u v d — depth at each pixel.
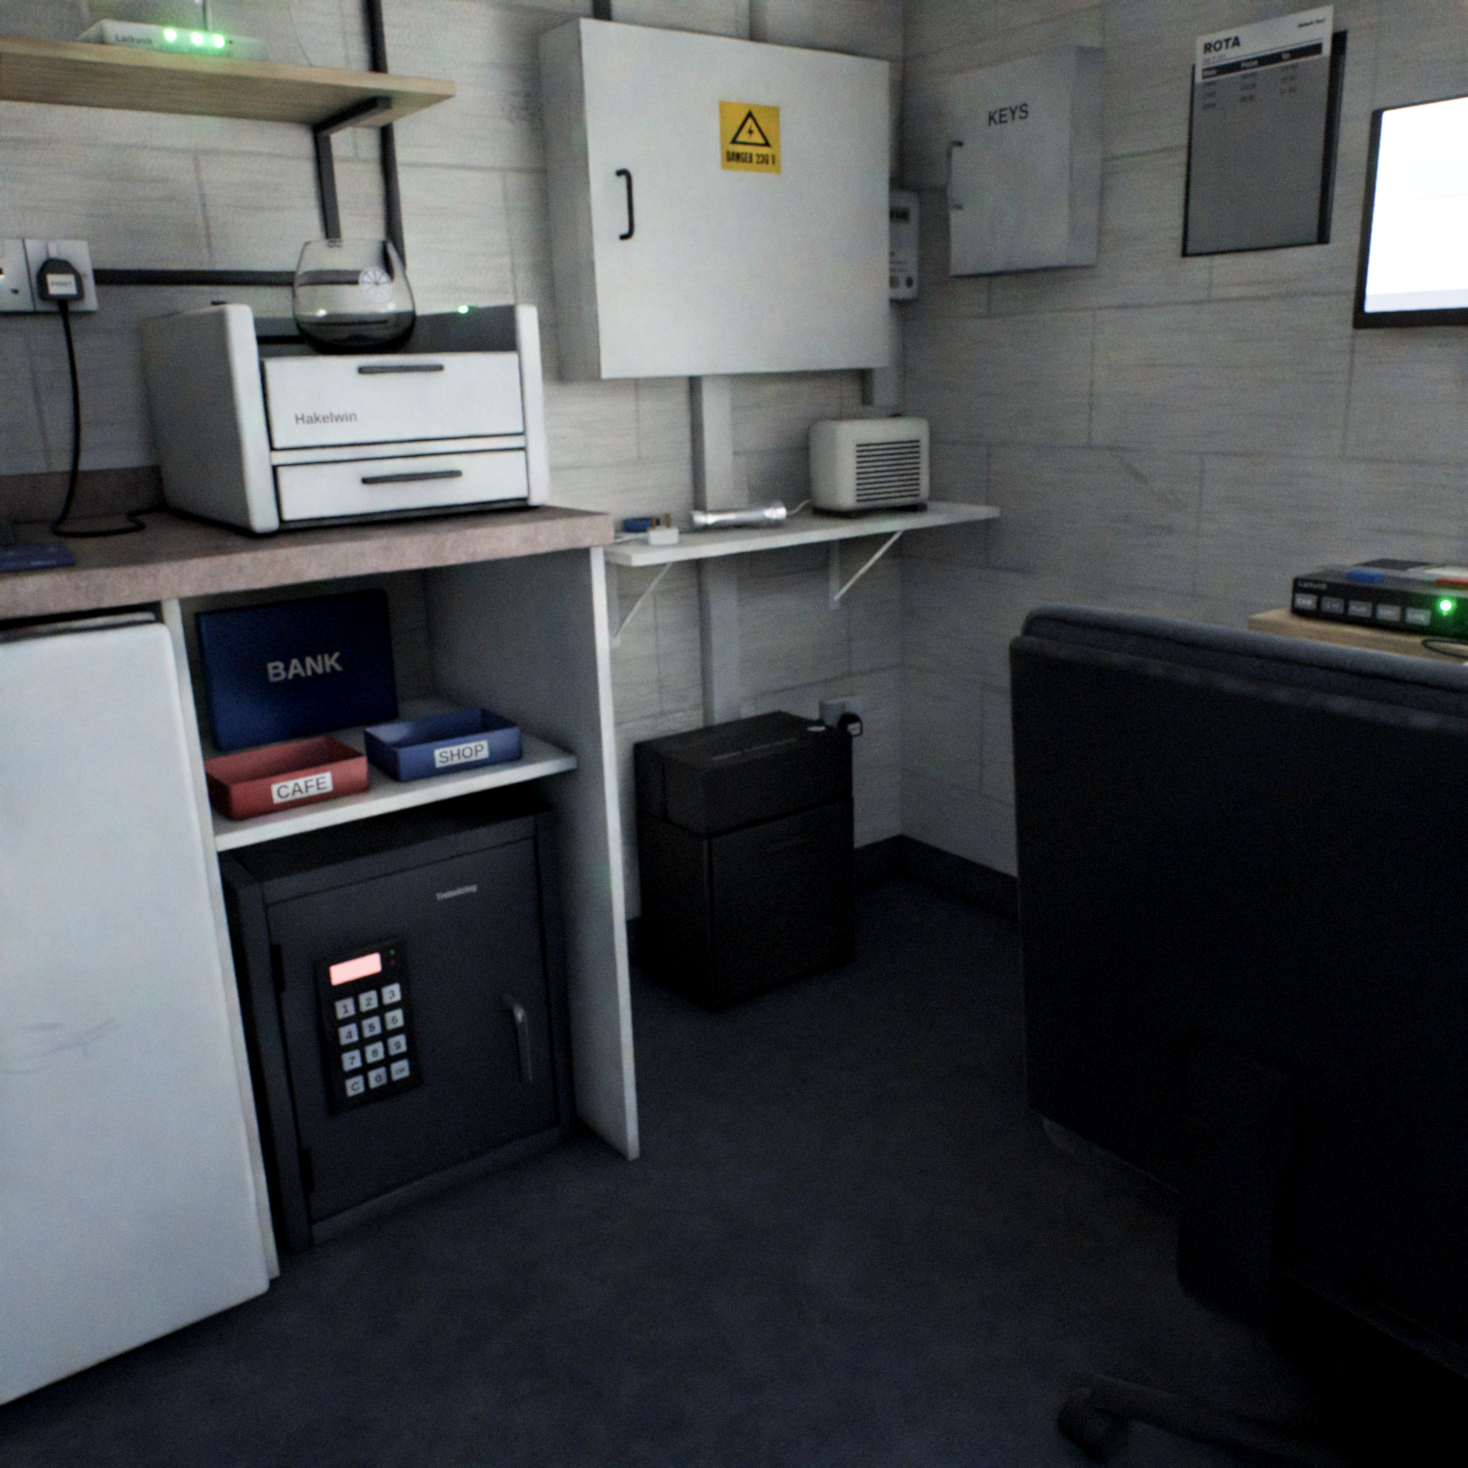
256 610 1.780
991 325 2.337
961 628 2.538
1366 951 0.772
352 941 1.626
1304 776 0.773
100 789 1.308
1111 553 2.221
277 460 1.431
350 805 1.557
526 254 2.032
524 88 1.977
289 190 1.808
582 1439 1.361
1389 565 1.744
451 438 1.577
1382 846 0.745
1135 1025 0.938
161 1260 1.445
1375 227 1.703
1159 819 0.870
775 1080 2.027
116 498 1.742
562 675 1.719
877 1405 1.393
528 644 1.781
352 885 1.611
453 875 1.691
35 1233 1.358
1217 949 0.860
